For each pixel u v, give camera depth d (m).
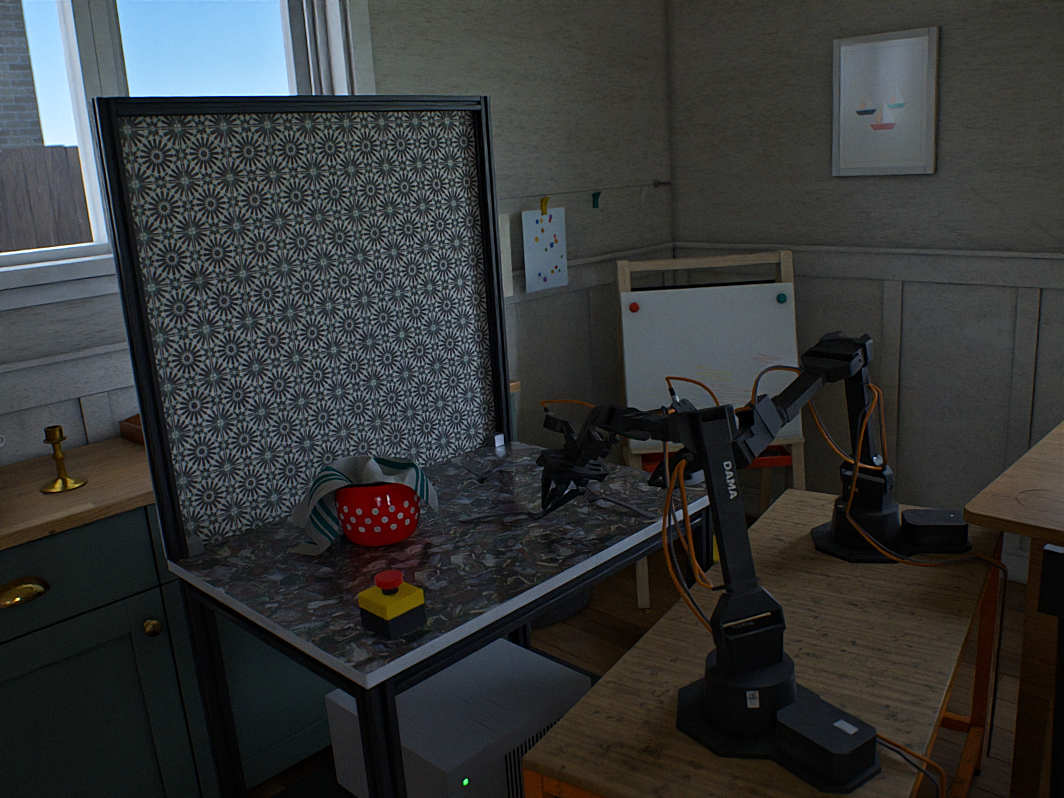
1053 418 2.716
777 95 3.118
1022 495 1.667
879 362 3.075
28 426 1.967
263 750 1.990
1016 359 2.747
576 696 1.721
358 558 1.554
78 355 2.000
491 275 2.043
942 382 2.936
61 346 1.996
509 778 1.611
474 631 1.324
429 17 2.591
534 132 2.951
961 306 2.839
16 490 1.753
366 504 1.557
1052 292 2.640
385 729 1.249
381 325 1.872
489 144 1.981
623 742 1.238
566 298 3.167
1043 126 2.558
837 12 2.904
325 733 2.099
